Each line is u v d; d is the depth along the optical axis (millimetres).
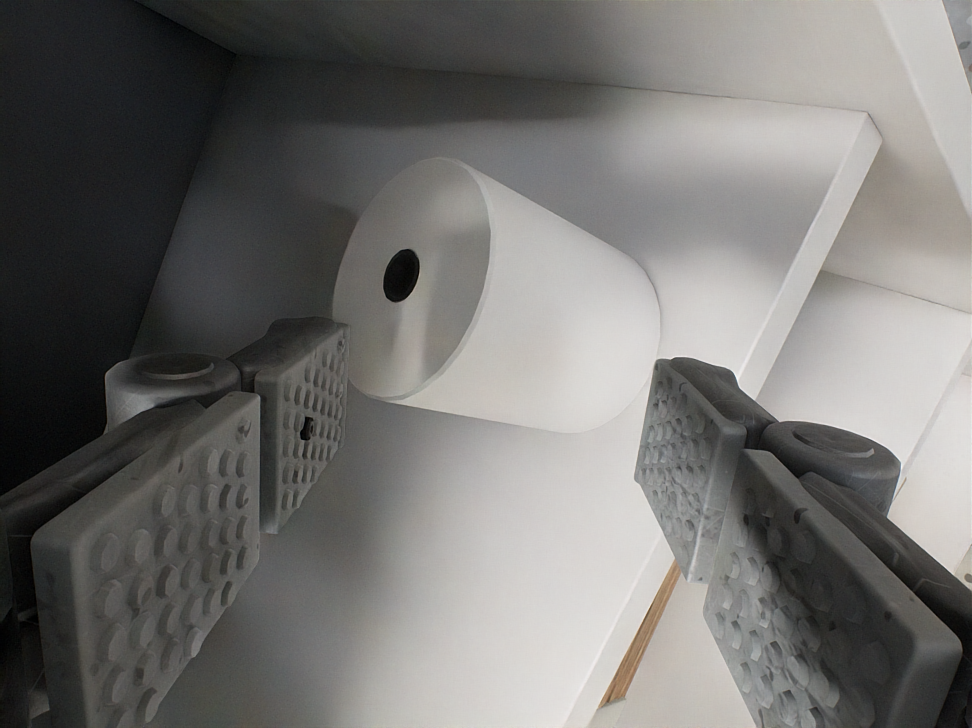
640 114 224
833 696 51
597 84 243
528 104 267
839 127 174
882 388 361
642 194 217
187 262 532
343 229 356
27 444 569
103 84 505
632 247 215
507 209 156
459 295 151
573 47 216
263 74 497
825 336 389
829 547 55
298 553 322
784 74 170
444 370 151
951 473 568
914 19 135
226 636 358
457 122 300
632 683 431
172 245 571
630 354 189
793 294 182
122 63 507
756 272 183
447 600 242
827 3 131
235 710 335
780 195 182
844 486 70
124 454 58
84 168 518
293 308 379
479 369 156
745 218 188
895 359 359
